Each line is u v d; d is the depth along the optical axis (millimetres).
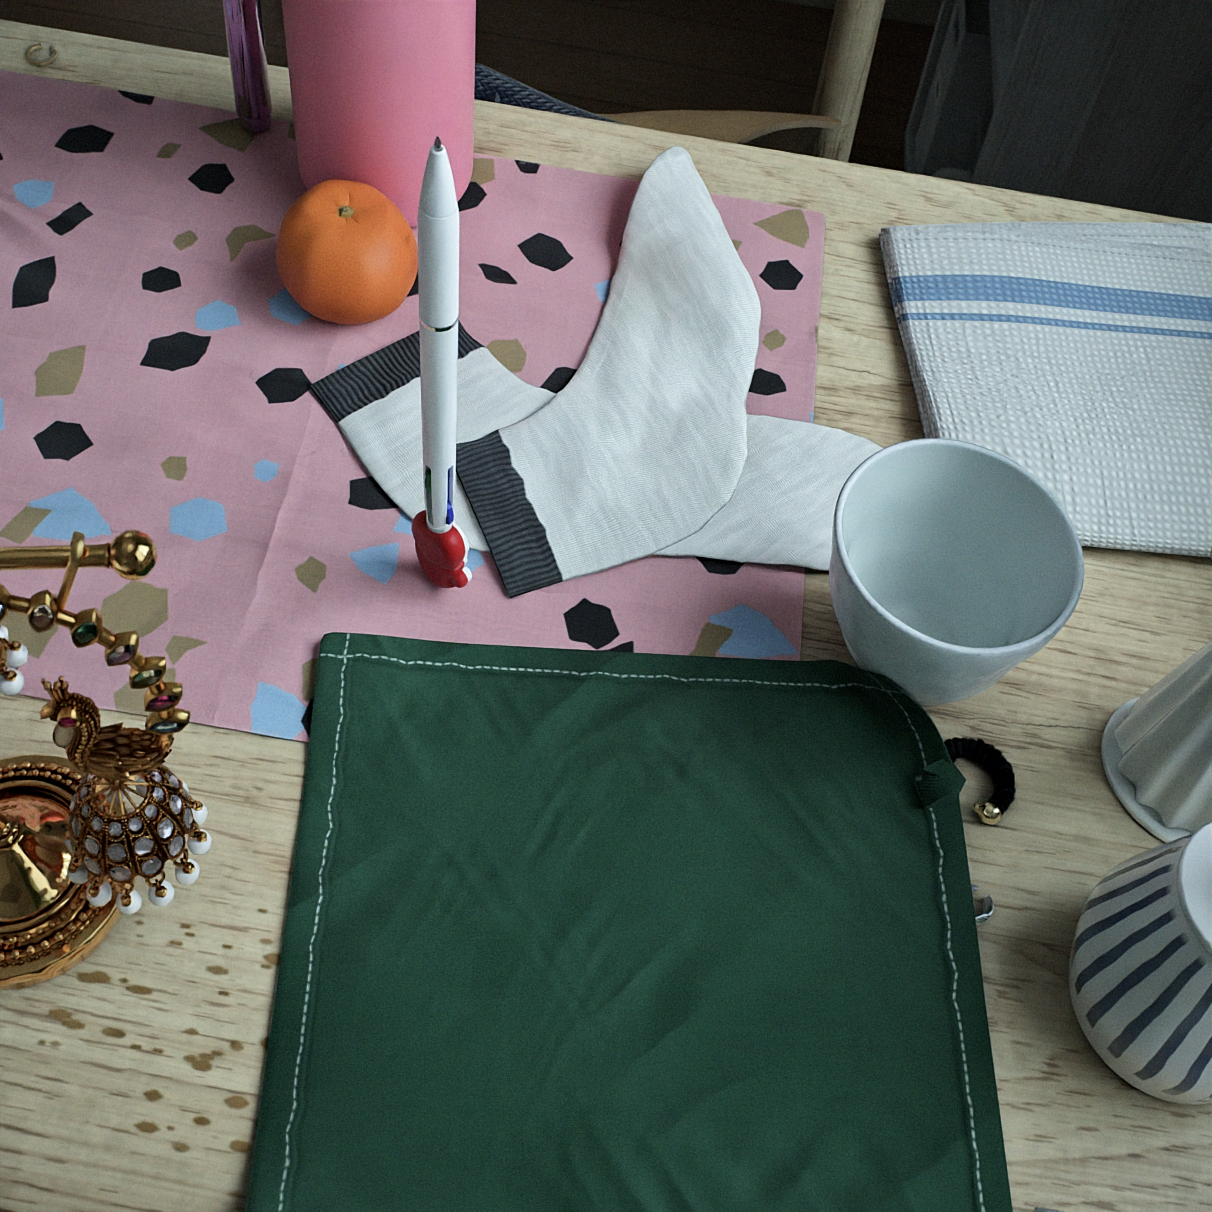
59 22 1757
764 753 458
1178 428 533
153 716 354
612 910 426
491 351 546
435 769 446
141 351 531
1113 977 393
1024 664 488
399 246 529
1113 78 1221
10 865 396
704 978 417
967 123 1609
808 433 533
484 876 428
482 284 565
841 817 449
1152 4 1168
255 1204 369
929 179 624
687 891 431
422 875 427
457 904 422
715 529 505
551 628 479
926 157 1650
